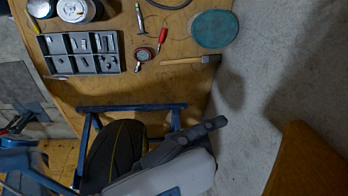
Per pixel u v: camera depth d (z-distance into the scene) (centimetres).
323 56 17.7
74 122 67.0
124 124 38.5
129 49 45.9
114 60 46.8
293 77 23.8
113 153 27.6
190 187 16.7
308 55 20.2
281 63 26.1
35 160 23.8
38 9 26.4
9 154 8.4
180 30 43.5
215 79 58.3
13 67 114.1
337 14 14.1
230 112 48.0
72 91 54.3
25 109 153.3
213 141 63.2
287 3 21.4
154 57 49.3
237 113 43.8
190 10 39.2
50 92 52.8
